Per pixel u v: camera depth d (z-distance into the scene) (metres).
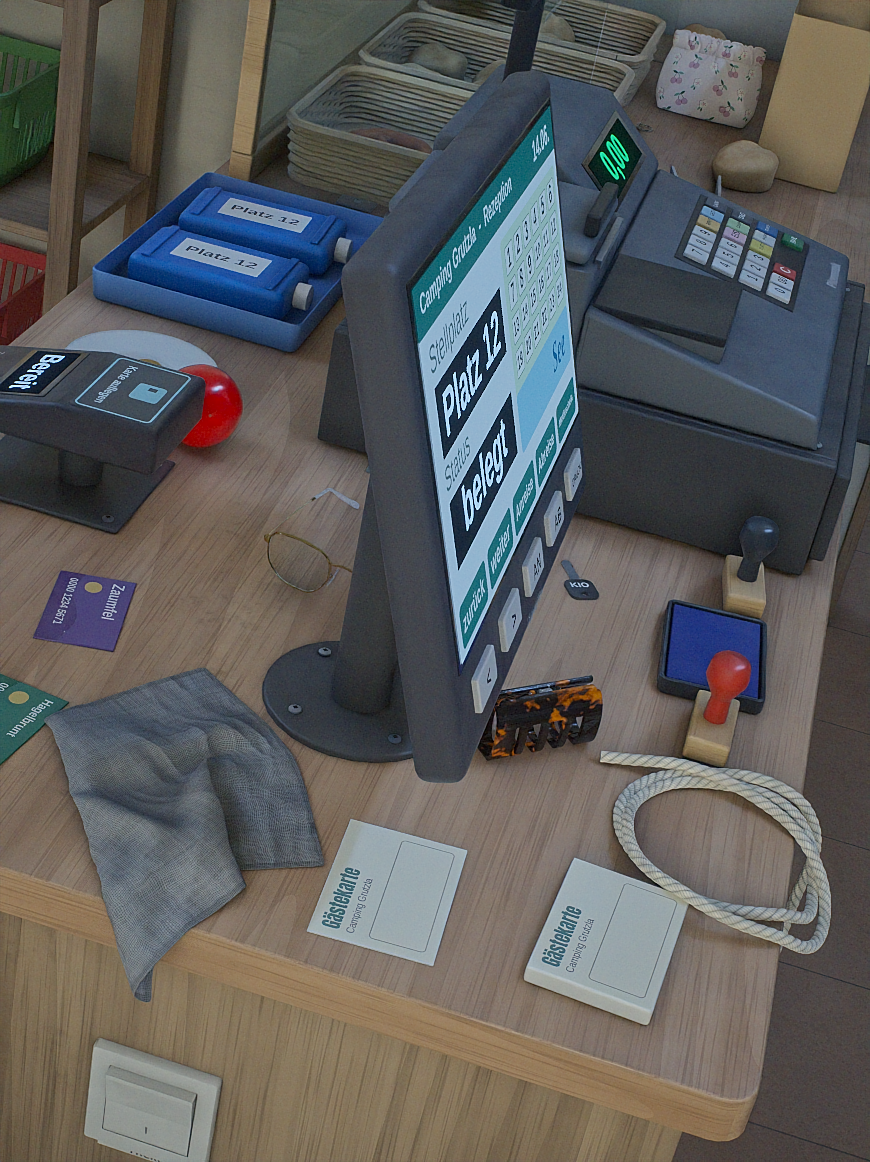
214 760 1.147
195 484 1.447
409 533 0.949
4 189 2.944
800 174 2.314
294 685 1.239
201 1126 1.148
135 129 3.065
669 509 1.483
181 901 1.049
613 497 1.491
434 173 1.011
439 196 0.974
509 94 1.147
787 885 1.165
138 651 1.249
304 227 1.827
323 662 1.267
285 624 1.307
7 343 3.130
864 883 2.663
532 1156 1.100
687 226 1.654
